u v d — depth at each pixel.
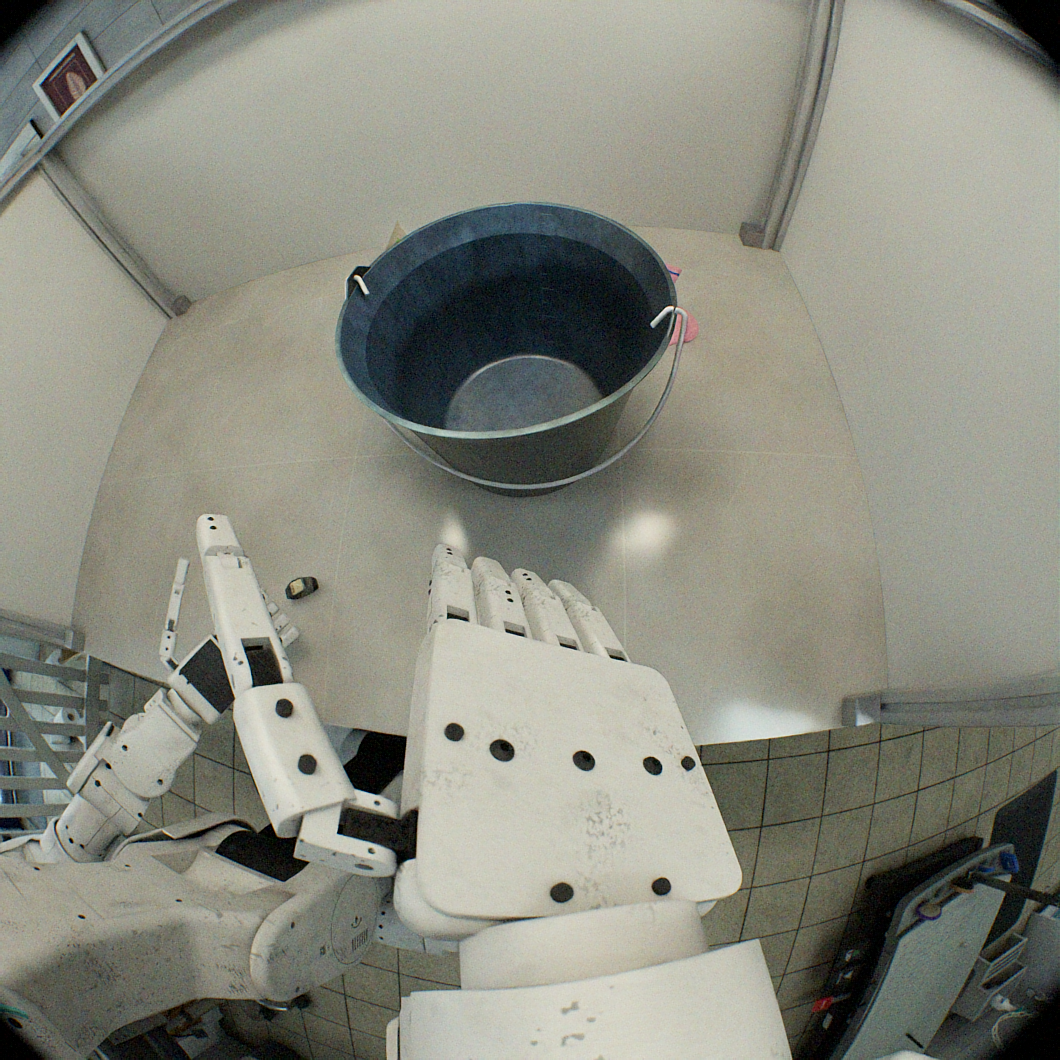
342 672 0.525
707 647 0.486
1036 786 0.697
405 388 0.505
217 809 1.125
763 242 0.663
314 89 0.418
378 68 0.404
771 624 0.483
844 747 0.992
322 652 0.536
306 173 0.584
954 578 0.326
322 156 0.555
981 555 0.283
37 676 1.375
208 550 0.121
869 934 0.652
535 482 0.502
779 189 0.540
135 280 0.688
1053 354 0.153
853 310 0.482
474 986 0.052
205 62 0.290
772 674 0.465
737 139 0.493
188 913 0.190
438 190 0.659
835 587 0.484
